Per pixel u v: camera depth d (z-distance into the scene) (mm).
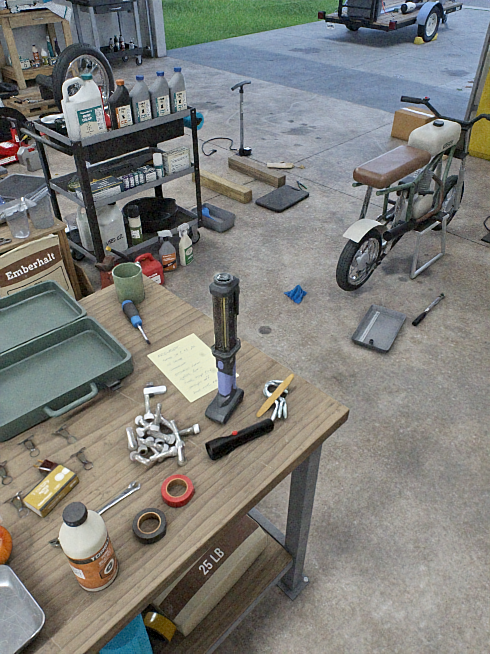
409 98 2923
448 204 3311
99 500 962
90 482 992
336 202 3868
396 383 2387
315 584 1675
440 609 1615
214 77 6768
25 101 5528
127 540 901
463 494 1933
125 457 1037
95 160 2570
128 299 1420
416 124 4745
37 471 1012
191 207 3803
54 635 783
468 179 4198
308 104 5824
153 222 3099
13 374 1213
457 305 2859
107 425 1102
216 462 1028
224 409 1099
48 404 1093
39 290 1442
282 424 1104
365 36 8971
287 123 5304
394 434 2155
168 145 4808
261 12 10973
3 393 1166
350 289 2830
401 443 2118
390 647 1532
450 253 3292
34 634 746
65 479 969
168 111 2757
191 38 8773
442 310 2823
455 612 1608
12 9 5990
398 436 2147
